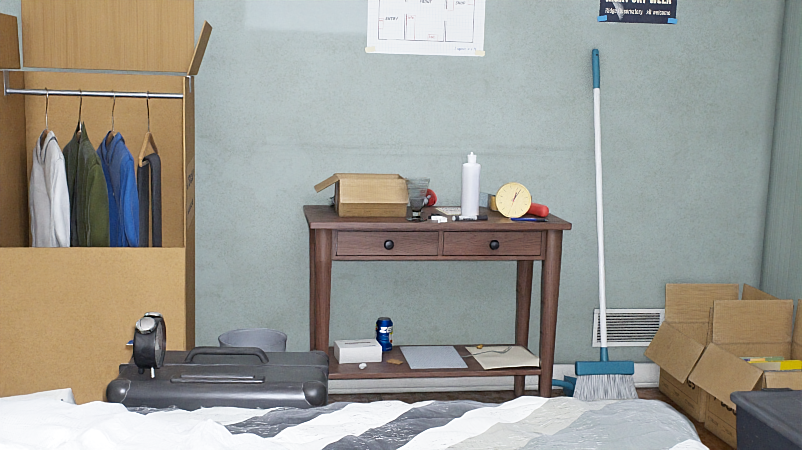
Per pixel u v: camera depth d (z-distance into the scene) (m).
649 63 3.636
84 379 2.831
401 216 3.251
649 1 3.599
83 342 2.837
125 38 3.277
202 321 3.527
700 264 3.792
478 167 3.259
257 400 1.932
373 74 3.485
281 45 3.420
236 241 3.502
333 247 3.150
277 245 3.527
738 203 3.777
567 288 3.724
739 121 3.726
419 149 3.553
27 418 1.042
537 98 3.591
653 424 1.642
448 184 3.589
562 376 3.759
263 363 2.077
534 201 3.650
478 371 3.293
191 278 3.211
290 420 1.617
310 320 3.482
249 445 1.025
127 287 2.865
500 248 3.236
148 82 3.298
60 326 2.829
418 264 3.619
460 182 3.595
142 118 3.313
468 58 3.529
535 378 3.743
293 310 3.573
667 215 3.740
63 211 2.874
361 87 3.486
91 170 2.874
